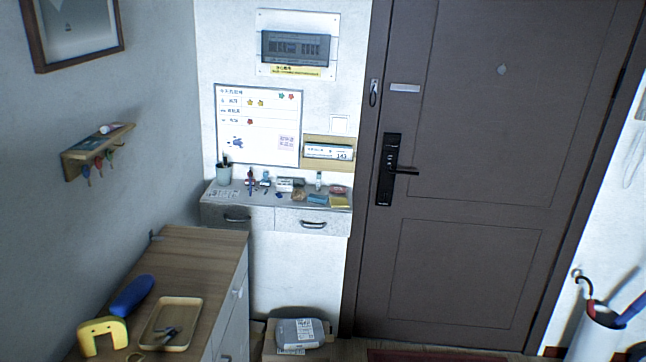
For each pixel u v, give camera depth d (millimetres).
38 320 893
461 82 1719
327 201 1807
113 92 1118
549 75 1686
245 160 1910
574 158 1823
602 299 2120
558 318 2186
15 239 809
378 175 1913
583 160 1824
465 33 1640
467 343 2295
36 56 804
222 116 1830
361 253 2094
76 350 993
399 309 2226
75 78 953
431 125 1801
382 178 1890
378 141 1846
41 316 902
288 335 2022
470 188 1912
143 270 1273
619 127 1743
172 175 1578
